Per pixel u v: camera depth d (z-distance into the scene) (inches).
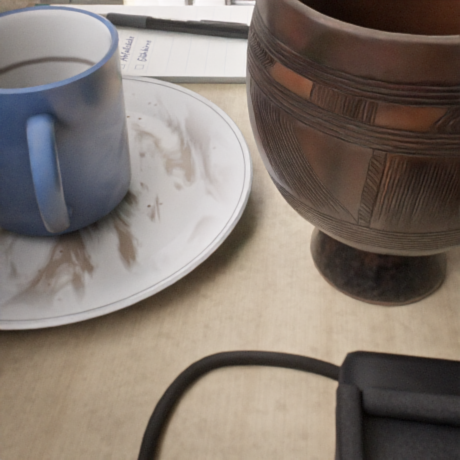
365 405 8.21
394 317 13.86
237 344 13.44
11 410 12.62
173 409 12.49
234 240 15.49
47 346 13.56
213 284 14.55
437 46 9.91
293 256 15.09
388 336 13.53
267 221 15.92
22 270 14.64
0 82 15.99
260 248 15.29
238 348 13.37
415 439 8.09
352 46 10.20
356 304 14.10
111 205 15.47
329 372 12.75
